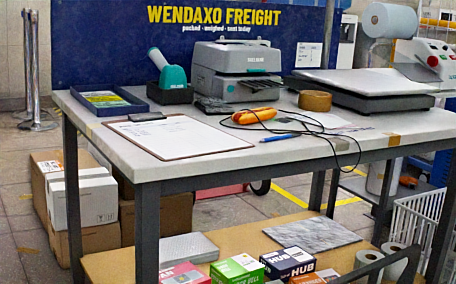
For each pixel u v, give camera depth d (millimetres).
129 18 1542
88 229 1935
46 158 2309
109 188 1923
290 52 1892
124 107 1245
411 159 3093
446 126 1363
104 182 1929
